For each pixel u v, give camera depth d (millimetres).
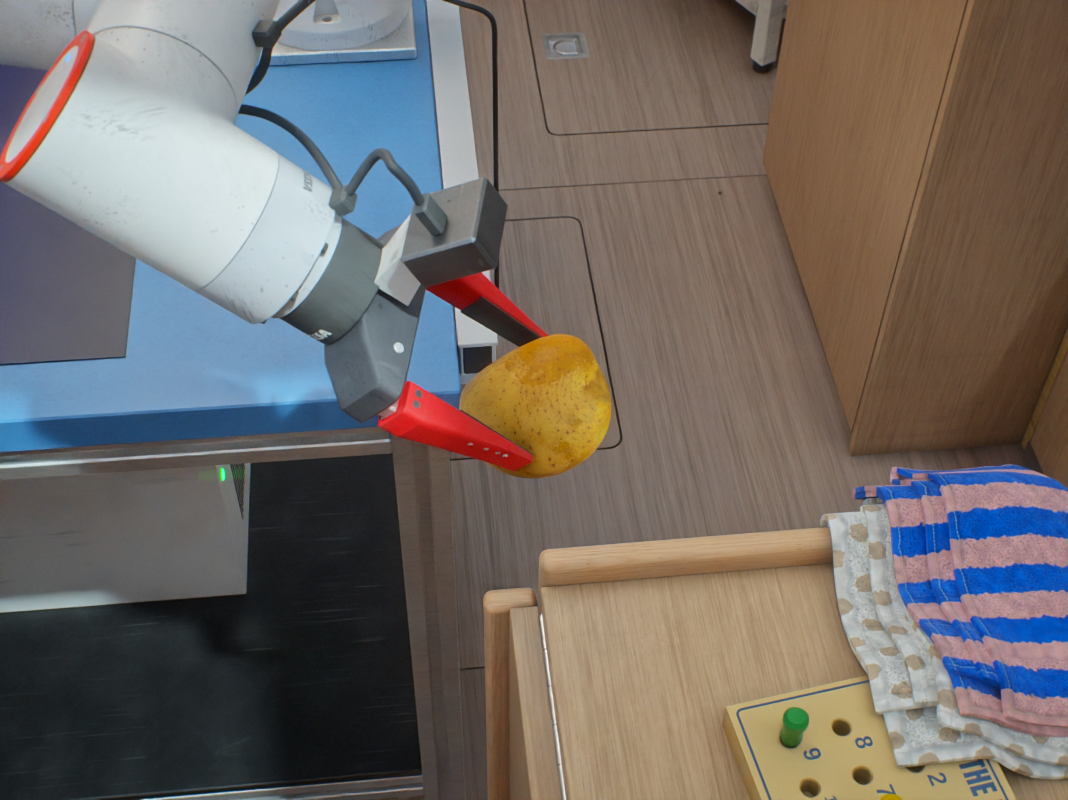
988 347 1960
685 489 2058
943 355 1962
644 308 2291
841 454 2106
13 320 1107
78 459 1101
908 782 952
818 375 2206
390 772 1510
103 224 679
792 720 946
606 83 2666
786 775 954
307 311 730
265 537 1700
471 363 1131
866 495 1114
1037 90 1642
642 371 2203
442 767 1532
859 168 1968
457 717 1440
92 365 1081
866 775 963
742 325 2271
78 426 1056
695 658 1038
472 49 2726
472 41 2742
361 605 1642
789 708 954
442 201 714
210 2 708
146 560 1582
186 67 687
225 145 688
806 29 2169
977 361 1979
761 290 2323
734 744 982
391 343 739
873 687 988
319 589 1654
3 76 1303
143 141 662
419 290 767
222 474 1515
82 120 648
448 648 1345
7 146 696
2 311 1113
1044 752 979
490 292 817
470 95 2635
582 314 2279
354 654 1600
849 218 2028
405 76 1318
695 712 1010
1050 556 1057
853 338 2049
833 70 2052
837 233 2089
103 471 1111
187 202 676
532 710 1035
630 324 2267
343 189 718
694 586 1078
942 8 1634
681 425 2135
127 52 680
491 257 698
